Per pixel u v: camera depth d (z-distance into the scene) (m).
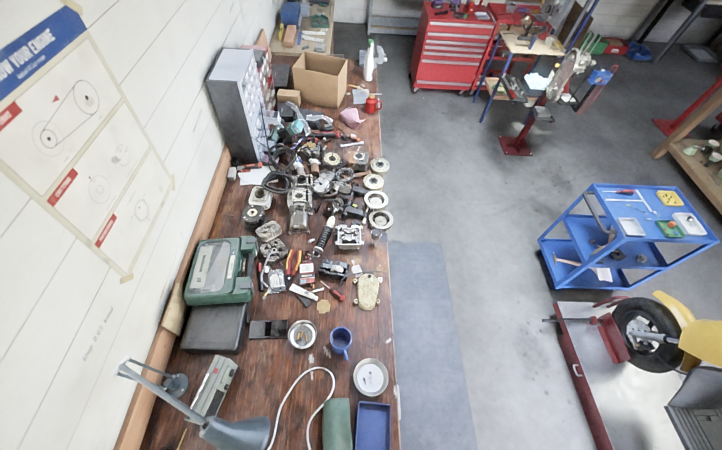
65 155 0.728
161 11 1.083
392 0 4.660
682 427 1.508
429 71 3.604
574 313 2.151
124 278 0.943
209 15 1.457
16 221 0.625
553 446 1.846
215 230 1.514
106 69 0.843
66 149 0.730
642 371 1.954
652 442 1.738
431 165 3.162
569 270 2.386
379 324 1.295
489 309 2.314
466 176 3.099
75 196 0.760
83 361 0.803
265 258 1.423
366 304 1.314
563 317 2.130
